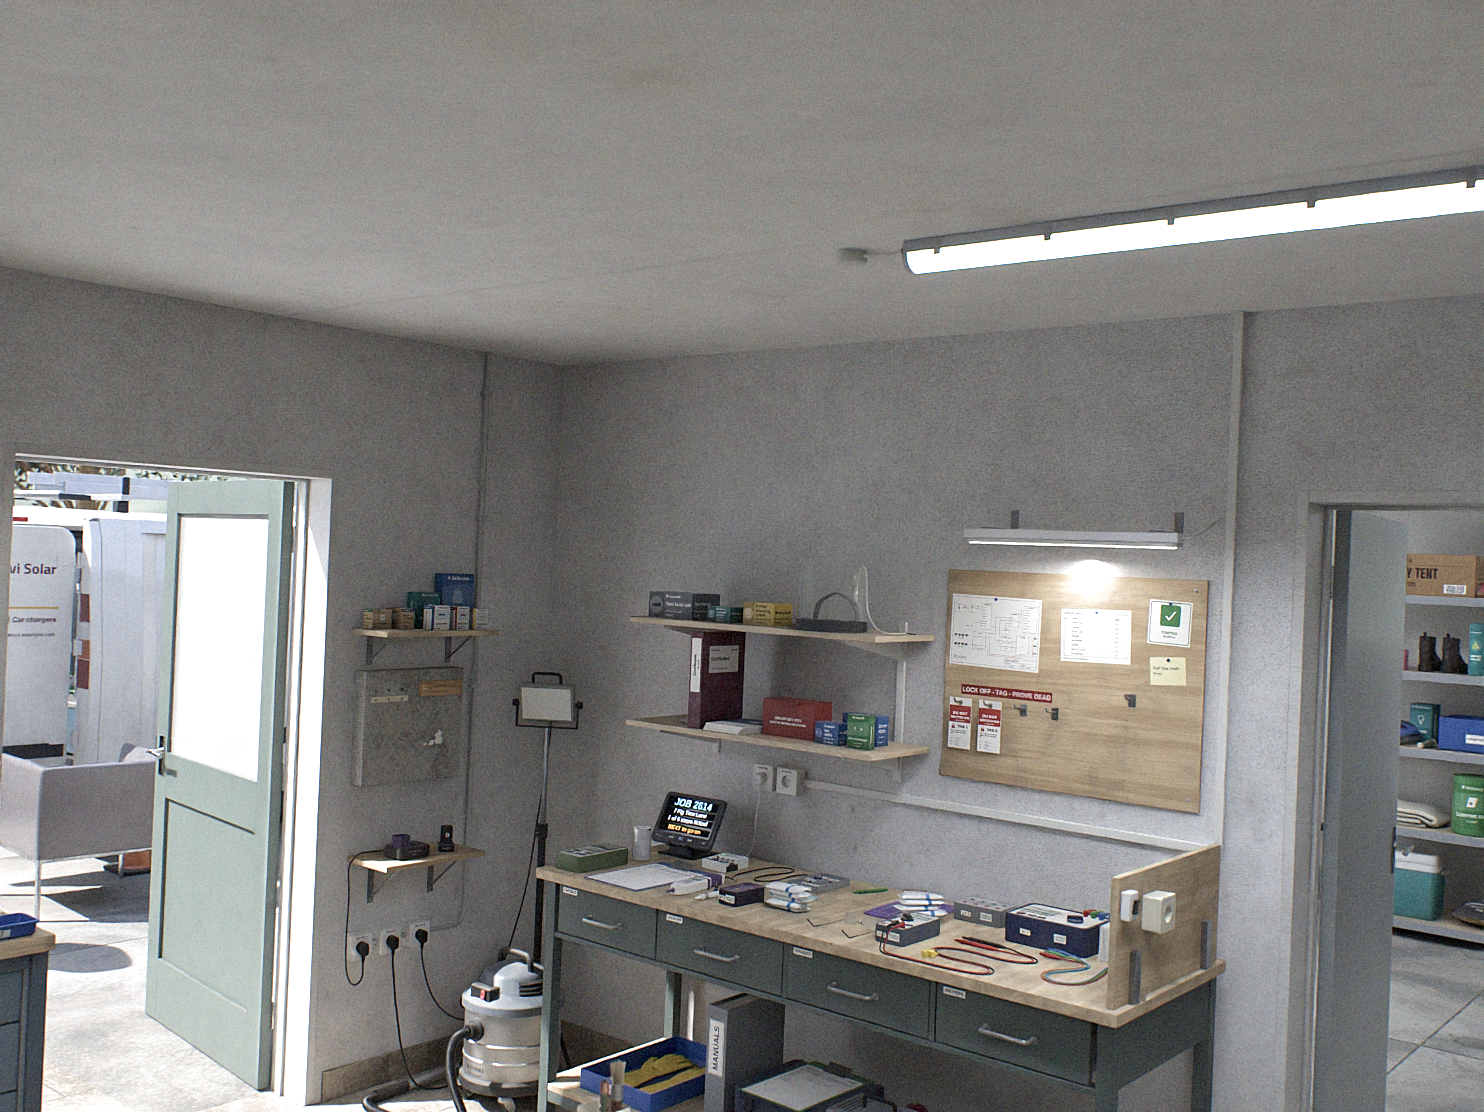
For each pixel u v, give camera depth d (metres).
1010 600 4.163
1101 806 3.976
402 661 4.899
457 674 5.005
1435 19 1.767
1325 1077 3.770
